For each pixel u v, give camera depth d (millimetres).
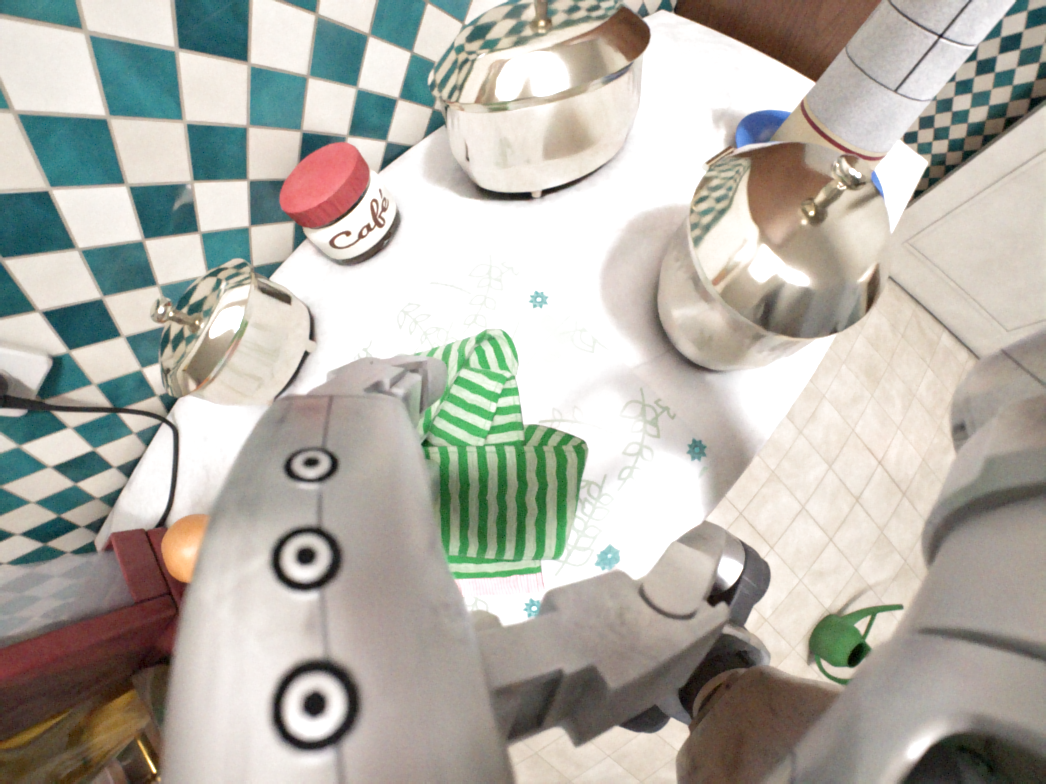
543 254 269
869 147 169
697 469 223
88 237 147
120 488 293
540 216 277
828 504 918
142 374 249
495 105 173
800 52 290
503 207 284
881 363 973
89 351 191
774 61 297
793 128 208
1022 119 390
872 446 926
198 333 175
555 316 257
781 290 125
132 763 377
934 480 853
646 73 308
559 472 217
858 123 160
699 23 352
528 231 276
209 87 148
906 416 920
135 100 121
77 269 152
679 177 271
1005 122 466
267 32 147
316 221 223
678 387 236
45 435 187
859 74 138
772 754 126
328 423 52
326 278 295
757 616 884
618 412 238
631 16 161
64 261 142
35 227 117
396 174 312
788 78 288
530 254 271
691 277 163
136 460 295
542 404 246
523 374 251
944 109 570
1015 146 431
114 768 337
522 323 259
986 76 438
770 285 127
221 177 201
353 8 169
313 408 55
